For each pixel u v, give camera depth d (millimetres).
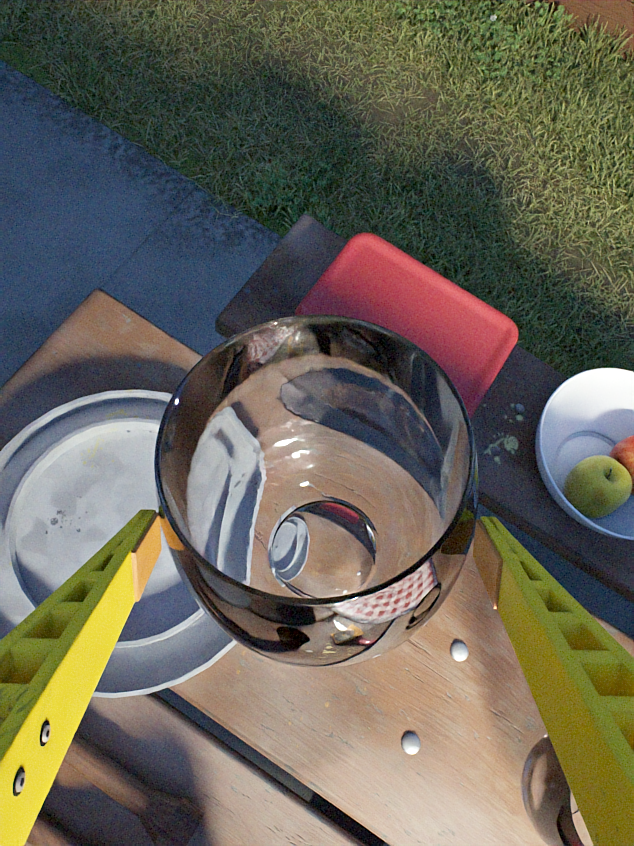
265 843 470
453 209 1641
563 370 1499
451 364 896
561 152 1766
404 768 499
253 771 485
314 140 1671
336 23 1819
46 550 511
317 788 487
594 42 1923
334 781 489
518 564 145
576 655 114
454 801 495
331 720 503
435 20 1859
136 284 1459
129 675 492
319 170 1641
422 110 1752
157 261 1485
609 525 883
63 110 1592
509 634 142
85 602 127
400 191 1638
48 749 104
